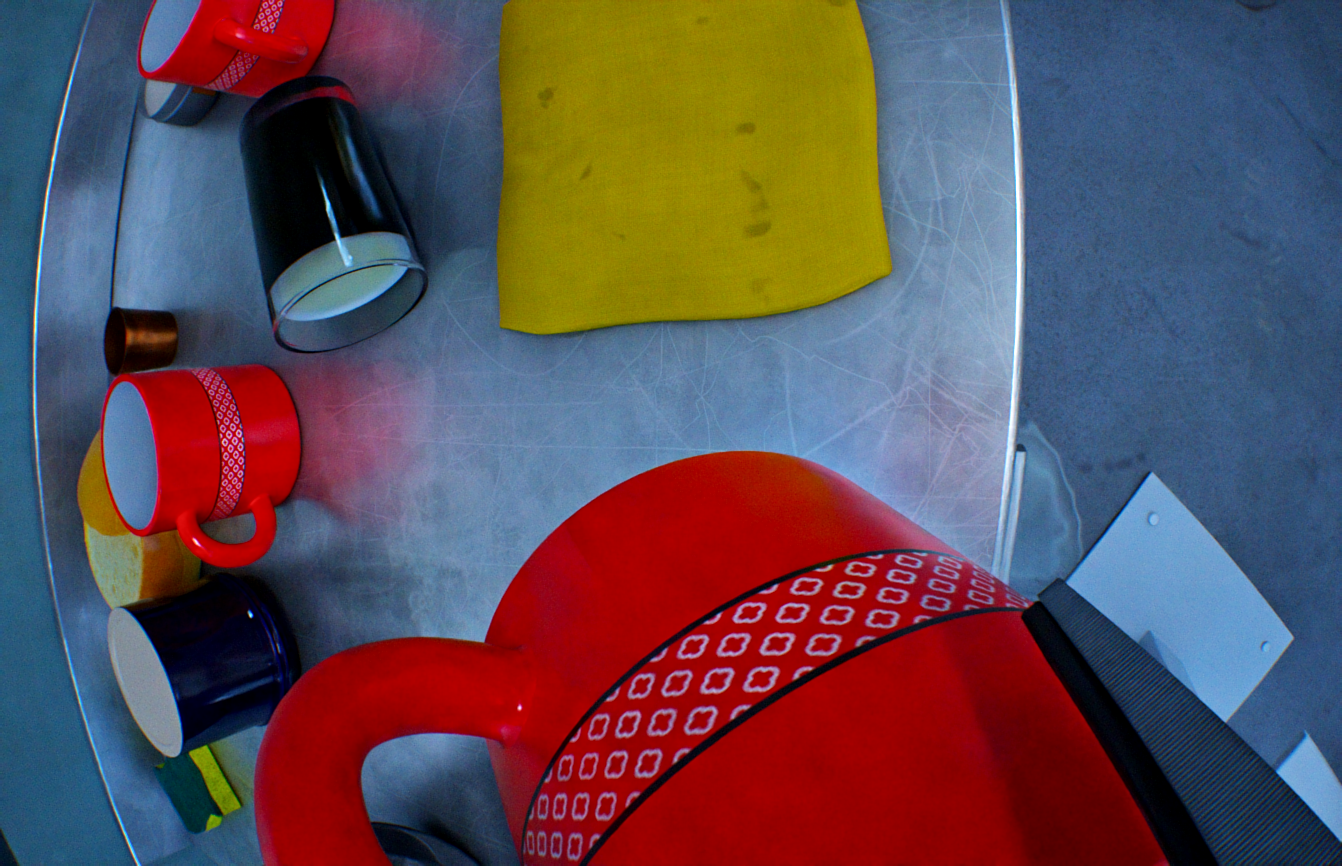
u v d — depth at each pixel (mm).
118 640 332
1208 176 848
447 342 327
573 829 70
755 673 70
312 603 387
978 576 83
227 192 393
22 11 315
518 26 288
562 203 283
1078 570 1002
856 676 65
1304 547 820
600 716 78
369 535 360
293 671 405
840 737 59
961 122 231
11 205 376
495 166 309
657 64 261
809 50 238
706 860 55
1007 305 233
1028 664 62
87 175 426
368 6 335
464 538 334
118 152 449
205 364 412
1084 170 946
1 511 401
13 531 412
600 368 297
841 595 77
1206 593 904
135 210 452
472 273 318
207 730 326
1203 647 907
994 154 227
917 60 234
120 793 472
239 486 340
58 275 420
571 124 279
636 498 109
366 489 357
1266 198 800
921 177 240
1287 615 837
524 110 288
